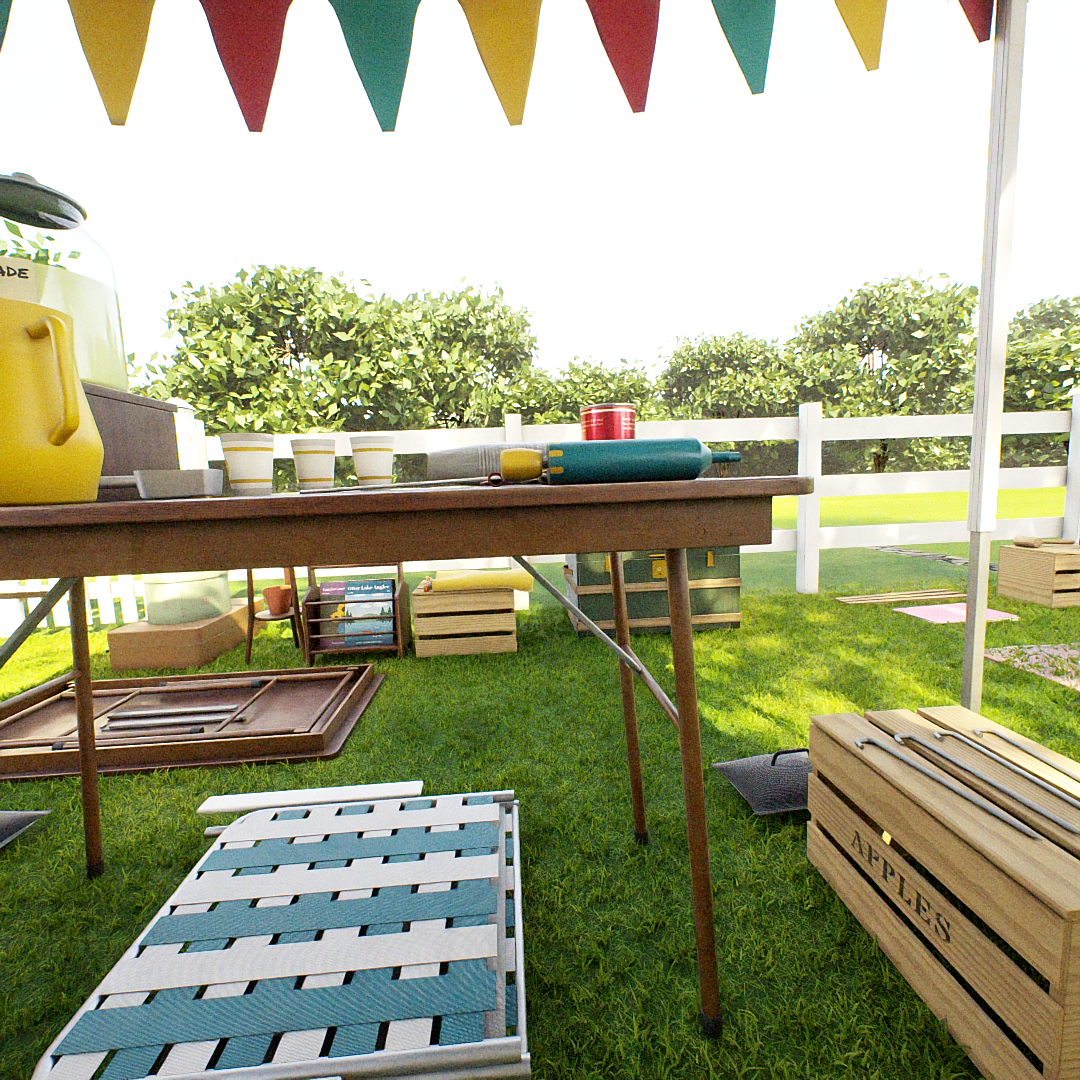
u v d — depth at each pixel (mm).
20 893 954
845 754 854
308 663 2149
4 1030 714
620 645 988
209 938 752
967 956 636
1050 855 592
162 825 1152
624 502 502
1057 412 3183
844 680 1777
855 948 780
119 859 1018
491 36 841
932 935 689
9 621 2779
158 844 1083
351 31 826
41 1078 578
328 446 931
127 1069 585
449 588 2175
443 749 1433
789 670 1921
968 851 627
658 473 555
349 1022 626
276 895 828
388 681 1927
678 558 602
